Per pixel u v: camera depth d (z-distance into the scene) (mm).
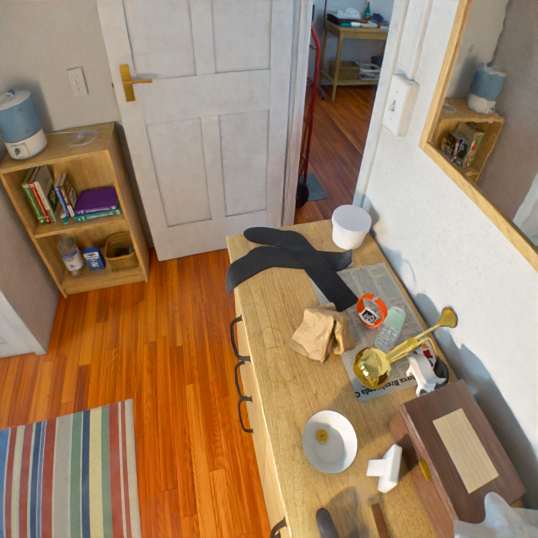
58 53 1317
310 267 903
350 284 877
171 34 1306
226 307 1871
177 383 1569
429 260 774
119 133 1641
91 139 1454
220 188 1865
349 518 534
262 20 1375
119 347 1680
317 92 4080
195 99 1506
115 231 1987
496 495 420
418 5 651
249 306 820
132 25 1237
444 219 703
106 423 1422
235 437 1419
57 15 1217
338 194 2632
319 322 732
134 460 1330
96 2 1129
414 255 830
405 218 845
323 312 736
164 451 1366
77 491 1230
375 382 640
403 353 679
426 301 807
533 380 521
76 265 1820
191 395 1534
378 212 973
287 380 697
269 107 1641
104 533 1143
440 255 733
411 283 860
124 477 1283
